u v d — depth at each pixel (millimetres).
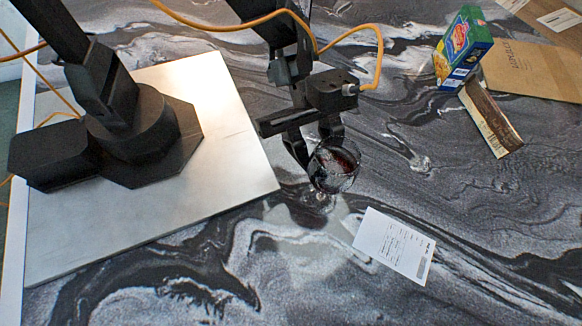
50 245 381
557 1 1121
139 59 608
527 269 403
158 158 451
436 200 456
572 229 438
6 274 375
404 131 530
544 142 529
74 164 411
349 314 363
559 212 453
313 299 371
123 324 348
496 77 617
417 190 464
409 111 558
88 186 429
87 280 372
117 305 358
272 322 355
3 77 1717
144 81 553
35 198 416
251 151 475
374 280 387
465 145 518
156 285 373
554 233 434
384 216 437
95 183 432
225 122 507
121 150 402
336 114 355
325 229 422
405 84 599
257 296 370
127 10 702
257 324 353
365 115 547
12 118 1593
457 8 769
